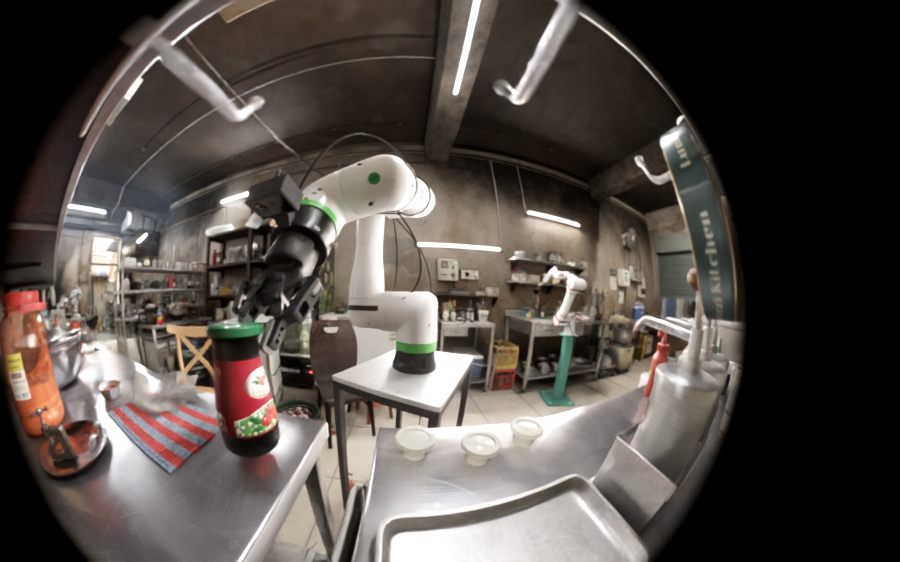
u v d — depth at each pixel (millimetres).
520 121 1529
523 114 1389
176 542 64
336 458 1228
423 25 586
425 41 773
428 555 113
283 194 220
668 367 69
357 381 587
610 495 76
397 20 563
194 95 933
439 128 1753
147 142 1185
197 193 2975
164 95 674
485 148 2330
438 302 2668
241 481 196
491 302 2578
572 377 2088
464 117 1782
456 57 747
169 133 1292
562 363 1617
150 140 1188
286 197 226
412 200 374
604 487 93
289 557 276
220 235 2611
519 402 1788
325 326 1695
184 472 170
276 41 671
